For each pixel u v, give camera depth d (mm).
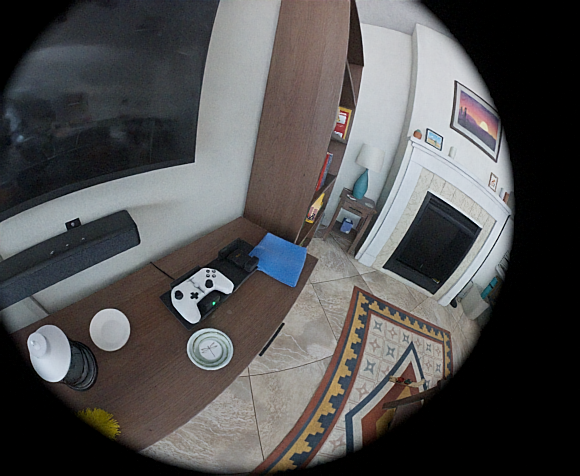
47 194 145
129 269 441
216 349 270
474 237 544
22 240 140
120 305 302
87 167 196
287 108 558
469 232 593
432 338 533
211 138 514
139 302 329
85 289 313
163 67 217
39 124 97
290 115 561
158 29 161
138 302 328
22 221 139
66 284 256
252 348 289
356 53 678
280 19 401
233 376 225
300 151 587
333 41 347
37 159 114
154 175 410
